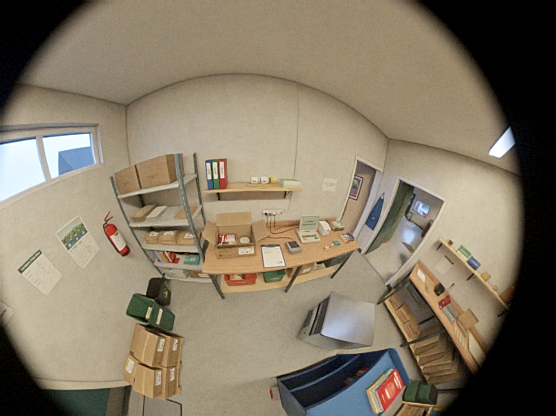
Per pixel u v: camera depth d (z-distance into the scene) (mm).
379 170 1297
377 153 1114
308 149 1129
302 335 829
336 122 921
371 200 1702
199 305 1295
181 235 1285
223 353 732
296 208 1541
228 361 643
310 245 1267
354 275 1587
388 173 1178
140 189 769
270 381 409
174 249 1143
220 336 938
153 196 1182
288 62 379
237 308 1331
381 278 1289
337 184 1404
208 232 1050
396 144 782
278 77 632
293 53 262
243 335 979
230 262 1068
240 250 1077
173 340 616
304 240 1312
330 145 1099
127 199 916
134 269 917
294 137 1050
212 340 870
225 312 1260
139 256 1072
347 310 656
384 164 1222
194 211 1166
